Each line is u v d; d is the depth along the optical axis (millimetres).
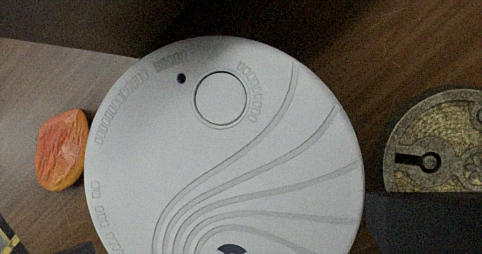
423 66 155
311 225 137
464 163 142
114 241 156
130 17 145
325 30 163
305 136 134
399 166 147
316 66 165
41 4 103
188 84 141
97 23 132
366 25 159
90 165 155
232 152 140
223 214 144
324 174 134
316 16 163
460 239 66
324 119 133
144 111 146
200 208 145
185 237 148
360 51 161
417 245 80
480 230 61
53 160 190
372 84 161
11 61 199
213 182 143
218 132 141
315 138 135
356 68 162
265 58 135
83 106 192
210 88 140
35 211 206
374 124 163
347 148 132
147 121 146
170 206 149
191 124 143
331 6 161
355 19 159
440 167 144
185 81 142
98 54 187
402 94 159
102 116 151
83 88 191
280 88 135
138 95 146
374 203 99
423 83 156
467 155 141
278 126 136
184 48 141
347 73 163
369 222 106
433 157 144
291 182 137
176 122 144
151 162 148
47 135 190
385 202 91
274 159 137
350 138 132
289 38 166
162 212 149
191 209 146
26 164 204
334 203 135
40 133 191
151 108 146
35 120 200
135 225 153
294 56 167
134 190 151
